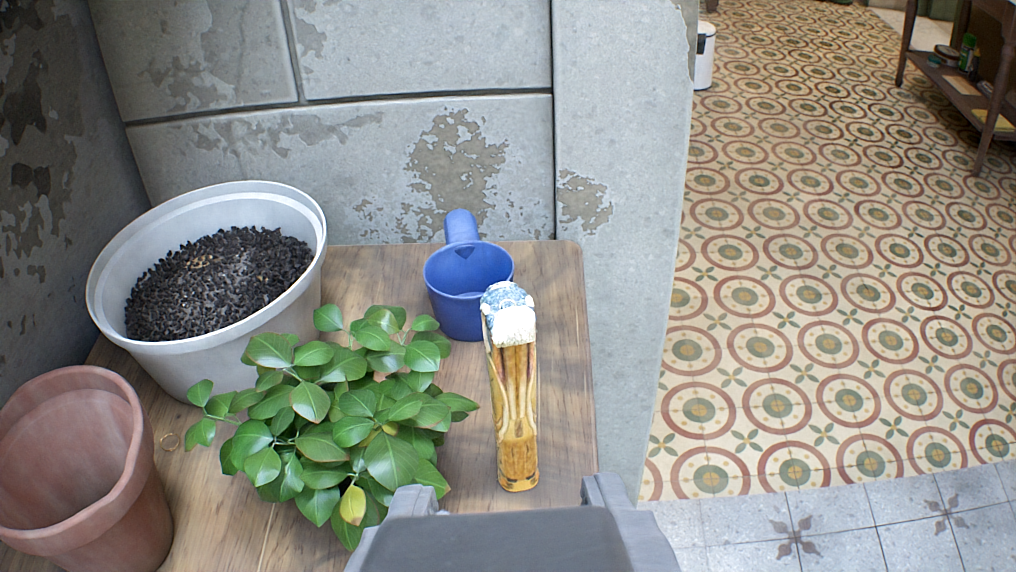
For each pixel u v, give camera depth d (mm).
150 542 448
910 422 1525
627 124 703
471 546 81
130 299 618
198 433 402
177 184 791
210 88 709
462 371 619
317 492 424
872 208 2215
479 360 628
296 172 777
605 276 832
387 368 469
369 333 466
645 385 952
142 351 514
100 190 699
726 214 2225
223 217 689
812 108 2791
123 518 406
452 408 448
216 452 559
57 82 603
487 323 413
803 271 1988
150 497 440
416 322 494
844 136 2601
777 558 1307
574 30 641
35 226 581
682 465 1517
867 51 3320
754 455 1516
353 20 660
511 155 754
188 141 752
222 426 581
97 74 676
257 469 384
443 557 78
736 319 1857
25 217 565
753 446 1535
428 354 469
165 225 664
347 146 754
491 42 672
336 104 724
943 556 1231
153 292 624
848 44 3389
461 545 81
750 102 2837
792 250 2066
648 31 637
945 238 2067
